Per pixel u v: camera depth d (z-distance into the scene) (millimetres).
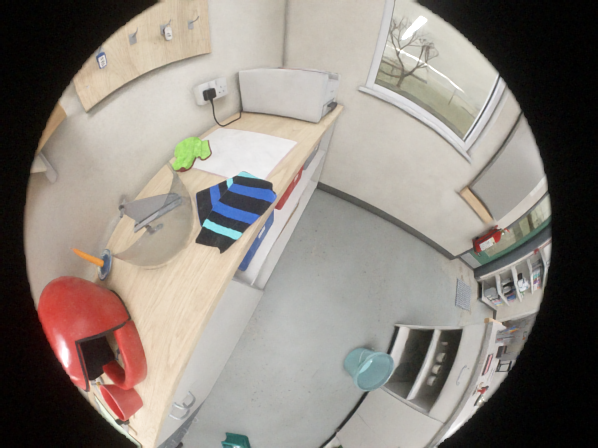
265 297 1038
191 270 245
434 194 836
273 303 1020
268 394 663
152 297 208
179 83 237
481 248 622
